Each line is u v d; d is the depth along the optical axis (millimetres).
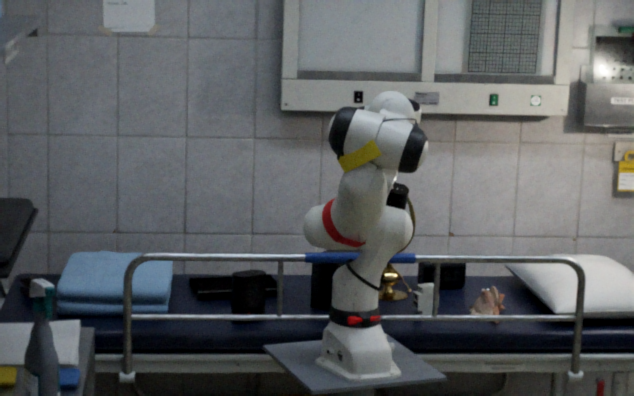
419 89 3975
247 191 4074
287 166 4070
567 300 3599
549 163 4154
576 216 4200
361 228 3041
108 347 3434
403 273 4180
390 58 3959
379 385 3095
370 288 3165
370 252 3141
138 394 4129
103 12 3915
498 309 3685
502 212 4172
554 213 4190
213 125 4020
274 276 3999
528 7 3969
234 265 4118
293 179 4080
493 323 3606
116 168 4019
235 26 3964
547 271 3806
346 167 2916
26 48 3915
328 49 3934
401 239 3139
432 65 3964
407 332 3517
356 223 3018
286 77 3927
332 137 2897
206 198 4065
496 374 4284
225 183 4061
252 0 3953
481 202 4158
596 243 4226
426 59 3958
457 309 3727
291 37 3903
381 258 3148
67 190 4016
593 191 4188
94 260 3787
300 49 3926
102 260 3782
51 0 3893
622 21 4083
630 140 4166
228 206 4077
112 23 3924
